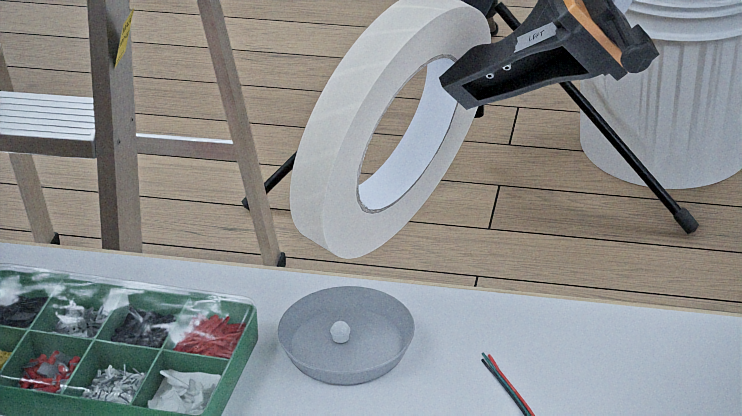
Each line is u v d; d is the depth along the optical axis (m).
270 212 2.219
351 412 0.945
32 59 2.818
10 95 1.593
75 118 1.554
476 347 0.989
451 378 0.967
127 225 1.580
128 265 1.069
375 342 0.993
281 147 2.563
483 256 2.311
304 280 1.050
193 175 2.504
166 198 2.455
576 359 0.978
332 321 1.011
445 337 0.998
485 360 0.979
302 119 2.630
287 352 0.965
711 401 0.943
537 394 0.953
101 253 1.080
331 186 0.683
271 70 2.763
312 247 2.341
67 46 2.853
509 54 0.696
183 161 2.538
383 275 2.281
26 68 2.793
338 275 1.054
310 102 2.673
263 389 0.963
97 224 2.404
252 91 2.707
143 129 2.619
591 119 2.344
